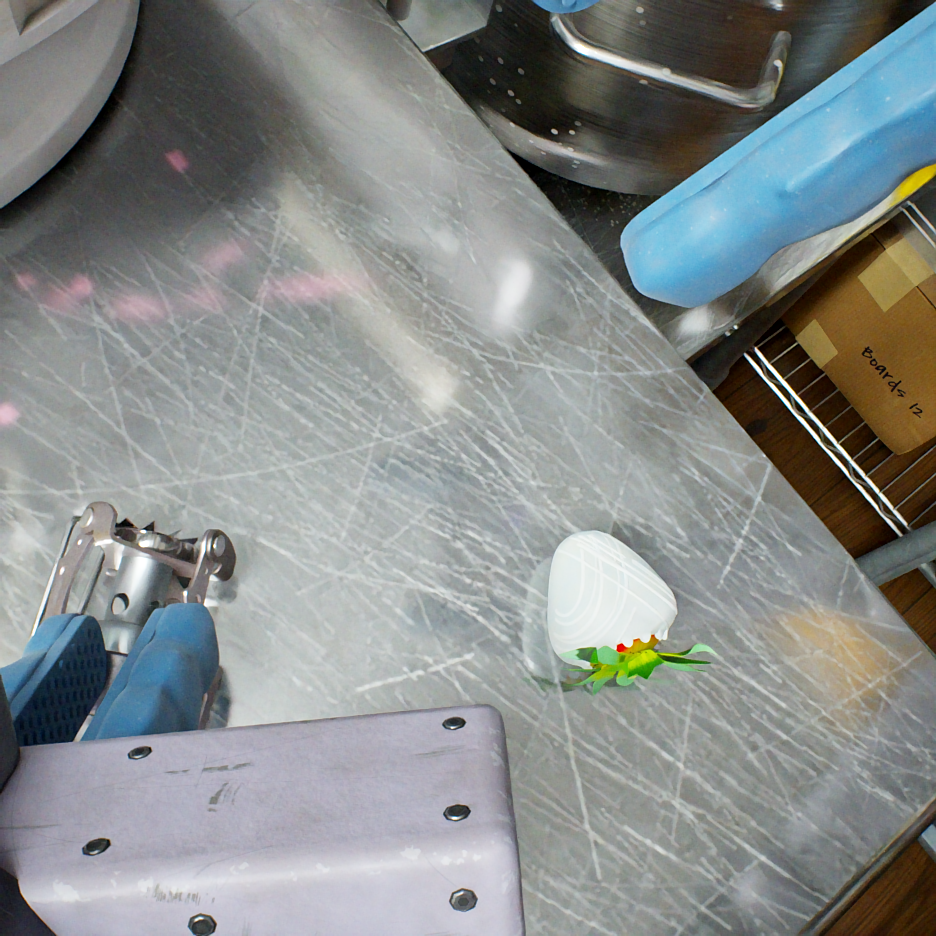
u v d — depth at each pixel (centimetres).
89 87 36.6
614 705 35.2
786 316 129.8
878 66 16.3
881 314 116.7
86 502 34.2
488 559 36.0
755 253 18.8
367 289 38.4
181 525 34.5
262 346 37.0
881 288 114.5
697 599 36.9
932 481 147.4
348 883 16.2
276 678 33.5
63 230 37.1
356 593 34.8
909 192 83.4
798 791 35.4
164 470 35.0
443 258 39.4
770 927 33.8
